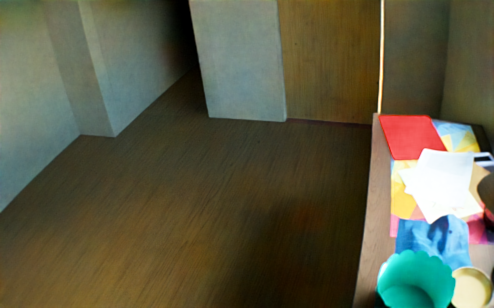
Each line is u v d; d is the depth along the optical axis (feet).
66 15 8.573
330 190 7.500
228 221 7.129
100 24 9.248
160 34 12.273
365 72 8.652
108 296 5.795
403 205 3.404
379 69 8.463
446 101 7.489
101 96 9.857
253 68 9.446
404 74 8.060
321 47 8.694
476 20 4.770
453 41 6.608
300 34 8.684
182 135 10.169
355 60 8.568
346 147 8.719
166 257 6.496
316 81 9.290
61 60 9.593
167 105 11.990
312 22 8.389
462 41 5.838
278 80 9.406
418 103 8.335
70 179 9.036
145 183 8.497
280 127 9.873
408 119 4.708
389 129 4.557
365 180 7.603
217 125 10.388
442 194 3.404
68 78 9.914
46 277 6.200
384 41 7.789
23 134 8.820
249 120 10.401
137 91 11.466
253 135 9.694
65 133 10.504
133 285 5.986
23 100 8.669
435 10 6.847
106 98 10.030
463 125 4.458
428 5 6.851
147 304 5.622
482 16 4.416
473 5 4.834
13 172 8.557
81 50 9.119
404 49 7.704
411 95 8.293
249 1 8.374
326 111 9.695
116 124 10.628
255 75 9.548
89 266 6.422
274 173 8.228
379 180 3.782
